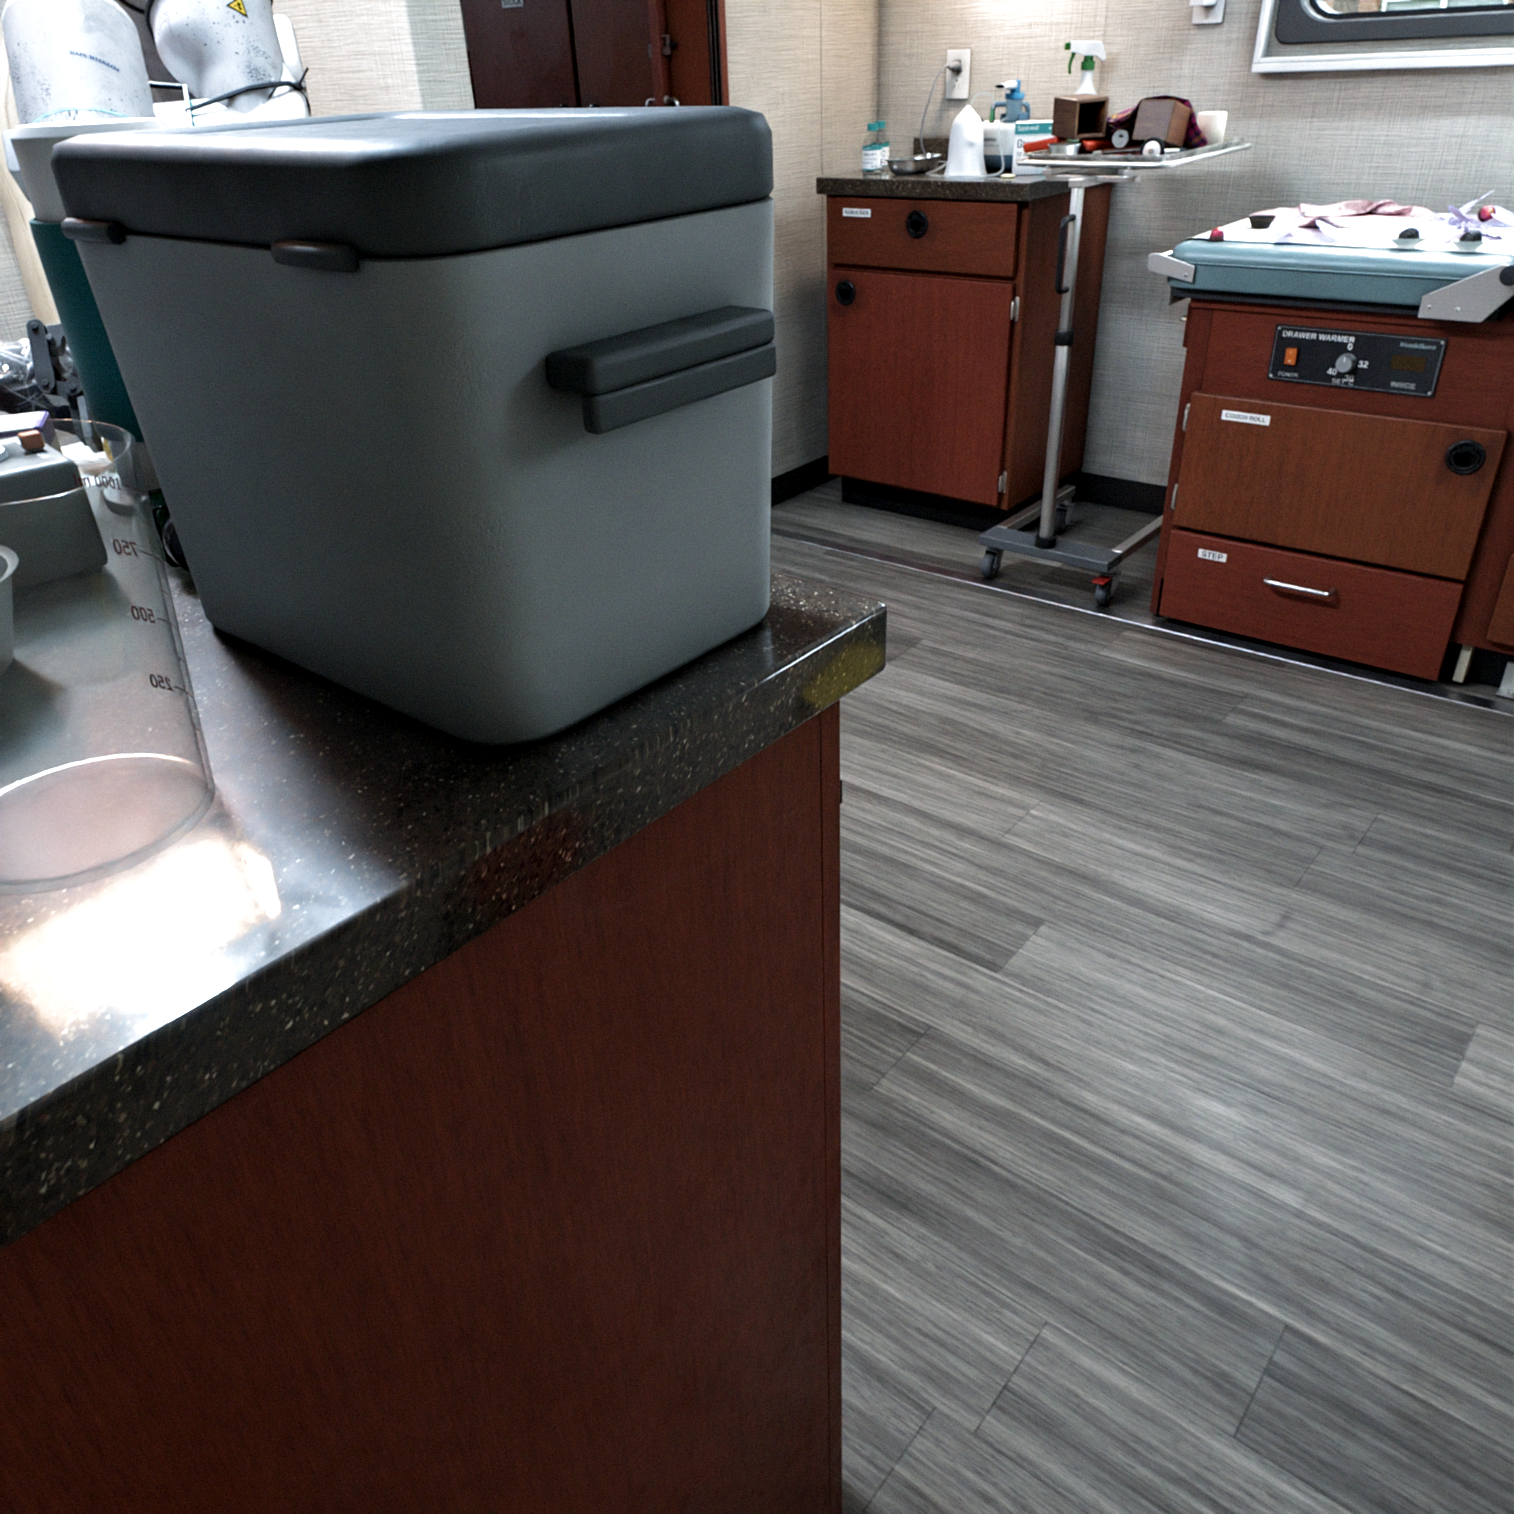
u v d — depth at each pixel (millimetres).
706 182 481
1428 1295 1262
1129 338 3169
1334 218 2497
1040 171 2836
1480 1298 1257
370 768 506
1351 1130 1453
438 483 447
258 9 1049
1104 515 3339
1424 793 2076
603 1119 591
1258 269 2259
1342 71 2627
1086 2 2898
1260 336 2343
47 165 712
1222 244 2317
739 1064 680
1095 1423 1160
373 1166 476
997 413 2998
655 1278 679
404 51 2106
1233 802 2077
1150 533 2880
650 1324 691
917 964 1747
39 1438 394
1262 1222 1347
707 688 557
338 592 527
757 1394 840
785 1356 859
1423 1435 1138
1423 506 2265
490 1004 501
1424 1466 1114
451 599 475
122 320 544
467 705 502
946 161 3196
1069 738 2290
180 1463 444
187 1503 453
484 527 457
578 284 447
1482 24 2437
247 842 461
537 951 514
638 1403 708
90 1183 366
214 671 595
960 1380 1203
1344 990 1663
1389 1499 1091
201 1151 409
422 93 2133
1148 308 3105
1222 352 2401
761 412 556
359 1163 470
